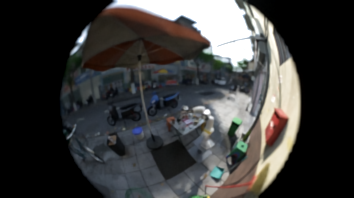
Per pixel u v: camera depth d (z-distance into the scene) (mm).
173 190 525
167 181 699
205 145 1076
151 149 1368
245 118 2385
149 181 628
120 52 721
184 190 529
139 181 560
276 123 175
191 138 1768
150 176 738
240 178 274
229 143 1429
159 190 489
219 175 709
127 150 1161
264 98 886
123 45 596
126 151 1124
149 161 1061
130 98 5198
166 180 718
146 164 976
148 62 1679
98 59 399
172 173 874
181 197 384
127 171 663
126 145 1289
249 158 481
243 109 3239
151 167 936
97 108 3022
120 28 198
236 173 474
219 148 1357
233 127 1562
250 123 1989
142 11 90
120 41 445
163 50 1152
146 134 1811
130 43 662
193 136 1834
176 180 733
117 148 856
